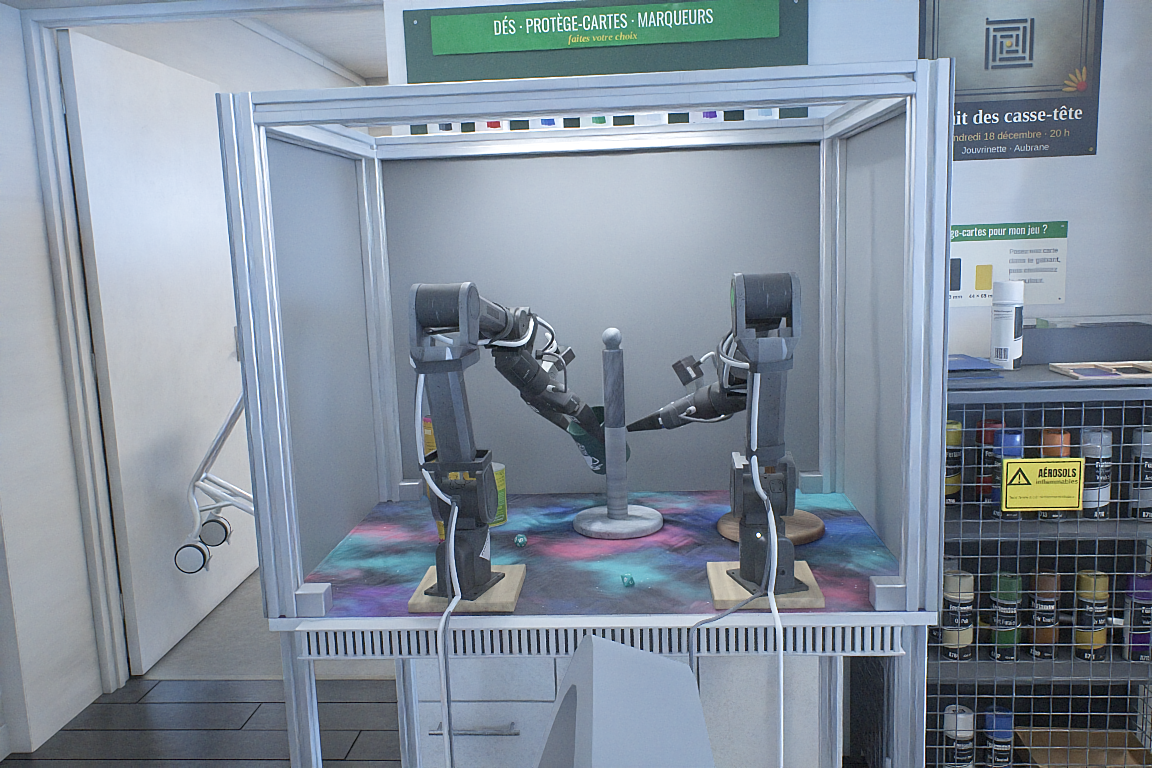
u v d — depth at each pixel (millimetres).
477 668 2081
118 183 3108
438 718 2106
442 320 1256
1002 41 2246
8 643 2673
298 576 1325
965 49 2254
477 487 1312
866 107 1435
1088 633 2137
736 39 2274
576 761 274
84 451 2950
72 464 2938
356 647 1277
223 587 3822
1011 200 2301
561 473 1885
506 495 1888
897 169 1386
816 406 1833
